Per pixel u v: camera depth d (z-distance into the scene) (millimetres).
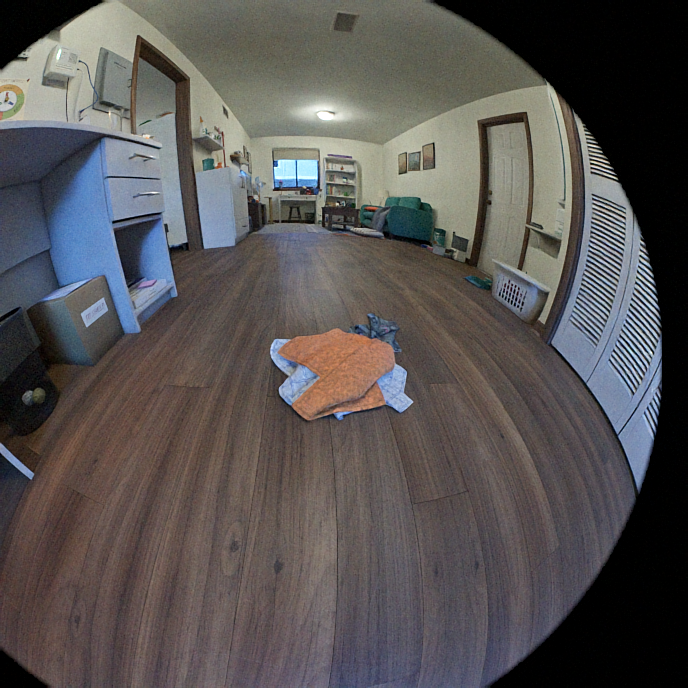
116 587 166
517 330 702
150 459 365
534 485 195
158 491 315
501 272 923
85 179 406
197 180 1761
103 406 470
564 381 377
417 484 296
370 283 1084
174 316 847
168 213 1992
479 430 349
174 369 579
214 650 113
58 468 315
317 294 951
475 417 379
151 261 922
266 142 3917
